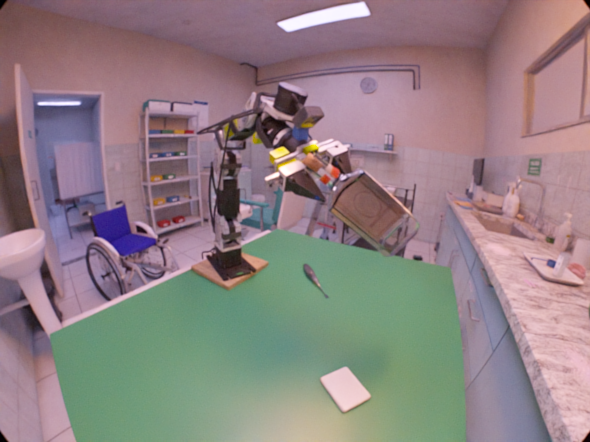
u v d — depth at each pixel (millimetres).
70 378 266
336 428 278
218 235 731
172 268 1716
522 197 1188
